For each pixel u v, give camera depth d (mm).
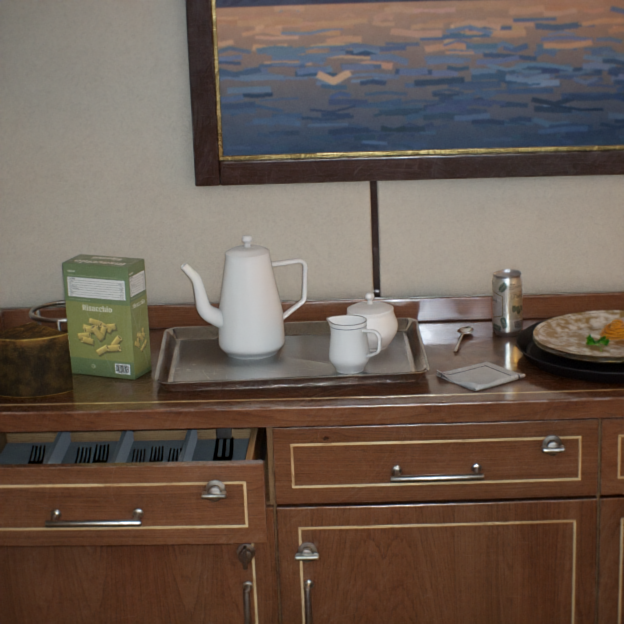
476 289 3338
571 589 2998
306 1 3187
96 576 3023
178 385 2994
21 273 3361
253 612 3030
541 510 2961
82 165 3301
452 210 3299
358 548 2991
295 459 2952
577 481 2945
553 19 3179
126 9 3221
